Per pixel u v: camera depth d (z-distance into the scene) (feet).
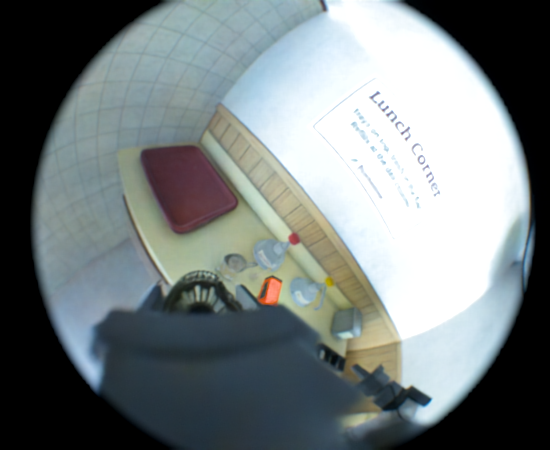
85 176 0.549
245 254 1.752
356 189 1.666
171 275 0.994
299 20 0.592
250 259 1.765
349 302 2.329
